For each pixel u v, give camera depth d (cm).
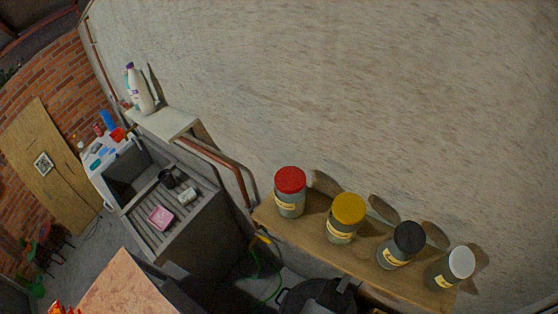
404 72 26.2
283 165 62.7
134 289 80.0
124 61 83.8
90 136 182.0
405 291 39.5
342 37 28.3
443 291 36.9
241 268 159.8
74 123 157.7
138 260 103.0
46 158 126.2
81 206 176.8
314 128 45.7
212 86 56.4
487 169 25.0
